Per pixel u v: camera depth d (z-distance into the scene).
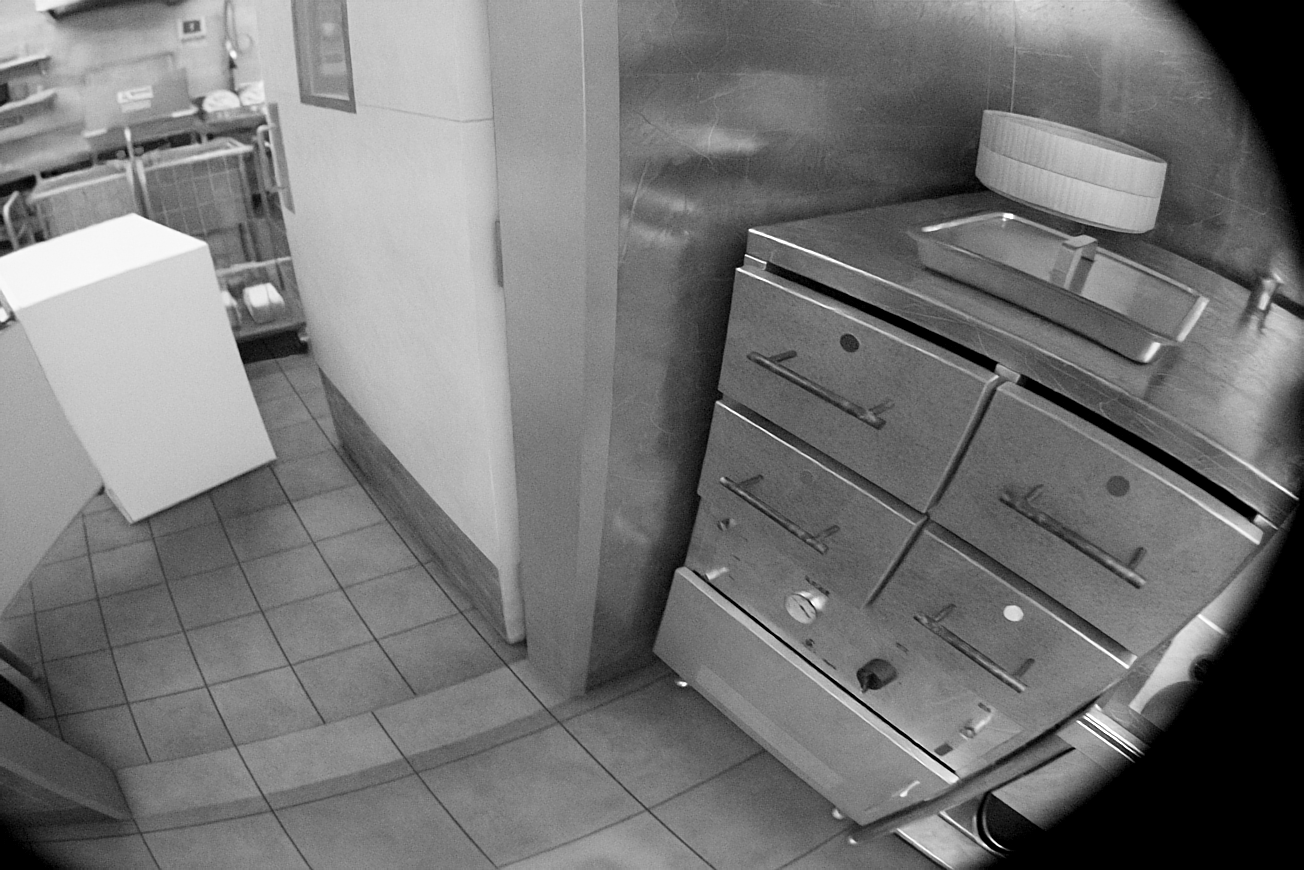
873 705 0.719
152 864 0.763
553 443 0.859
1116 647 0.386
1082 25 0.679
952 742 0.551
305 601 1.520
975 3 0.720
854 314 0.589
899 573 0.615
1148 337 0.382
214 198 2.511
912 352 0.536
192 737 1.114
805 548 0.738
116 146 3.515
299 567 1.626
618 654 1.216
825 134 0.714
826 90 0.678
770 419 0.727
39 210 2.350
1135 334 0.399
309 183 1.345
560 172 0.629
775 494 0.758
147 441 1.697
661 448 0.877
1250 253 0.585
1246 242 0.587
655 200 0.653
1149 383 0.385
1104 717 0.377
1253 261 0.584
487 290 0.868
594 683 1.259
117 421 1.609
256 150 2.476
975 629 0.531
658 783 1.035
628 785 1.037
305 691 1.267
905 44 0.697
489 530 1.172
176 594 1.515
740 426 0.775
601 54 0.535
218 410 1.825
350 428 1.865
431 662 1.357
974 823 0.604
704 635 1.011
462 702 1.254
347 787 1.034
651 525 0.975
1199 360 0.411
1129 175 0.538
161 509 1.805
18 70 3.338
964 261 0.534
